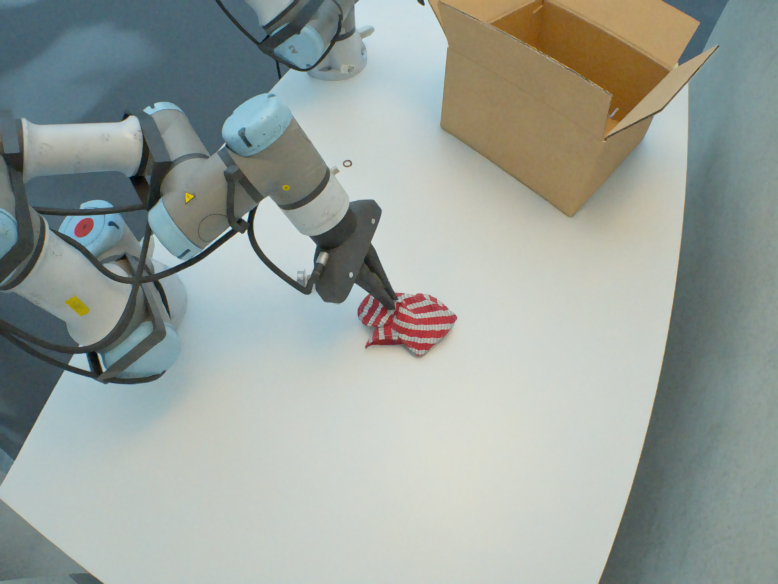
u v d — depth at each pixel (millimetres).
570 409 640
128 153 441
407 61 962
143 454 609
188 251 445
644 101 641
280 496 591
